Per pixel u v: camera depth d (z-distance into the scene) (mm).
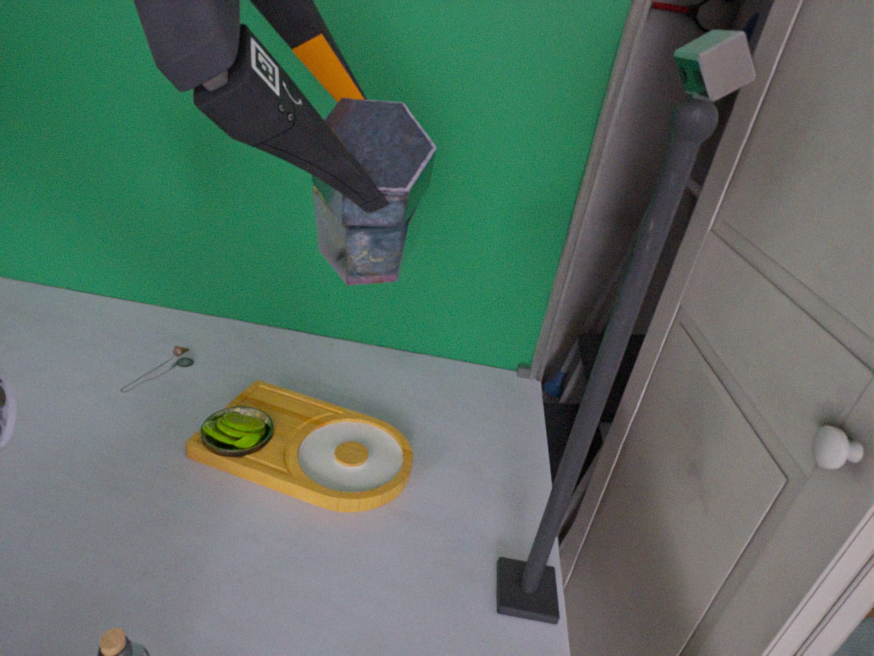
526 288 864
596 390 437
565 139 755
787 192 632
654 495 841
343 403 792
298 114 264
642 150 1654
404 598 545
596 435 1525
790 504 553
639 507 886
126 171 838
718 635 628
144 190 850
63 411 696
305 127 269
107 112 799
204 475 641
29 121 817
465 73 729
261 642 488
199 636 484
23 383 729
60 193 866
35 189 867
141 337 858
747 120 741
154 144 815
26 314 865
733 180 761
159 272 915
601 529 1032
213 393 769
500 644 519
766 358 621
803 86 633
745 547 612
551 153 765
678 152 349
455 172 790
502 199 802
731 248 734
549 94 731
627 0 673
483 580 576
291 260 881
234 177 826
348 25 716
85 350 809
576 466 474
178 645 475
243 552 562
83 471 620
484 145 769
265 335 915
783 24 692
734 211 740
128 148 821
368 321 919
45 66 778
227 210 852
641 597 831
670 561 763
